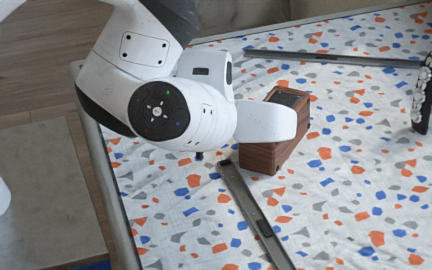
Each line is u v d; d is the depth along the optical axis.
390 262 1.361
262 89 1.738
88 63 1.166
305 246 1.398
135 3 1.131
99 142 1.637
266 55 1.820
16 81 3.221
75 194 1.581
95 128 1.672
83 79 1.163
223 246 1.408
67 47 3.383
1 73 3.268
